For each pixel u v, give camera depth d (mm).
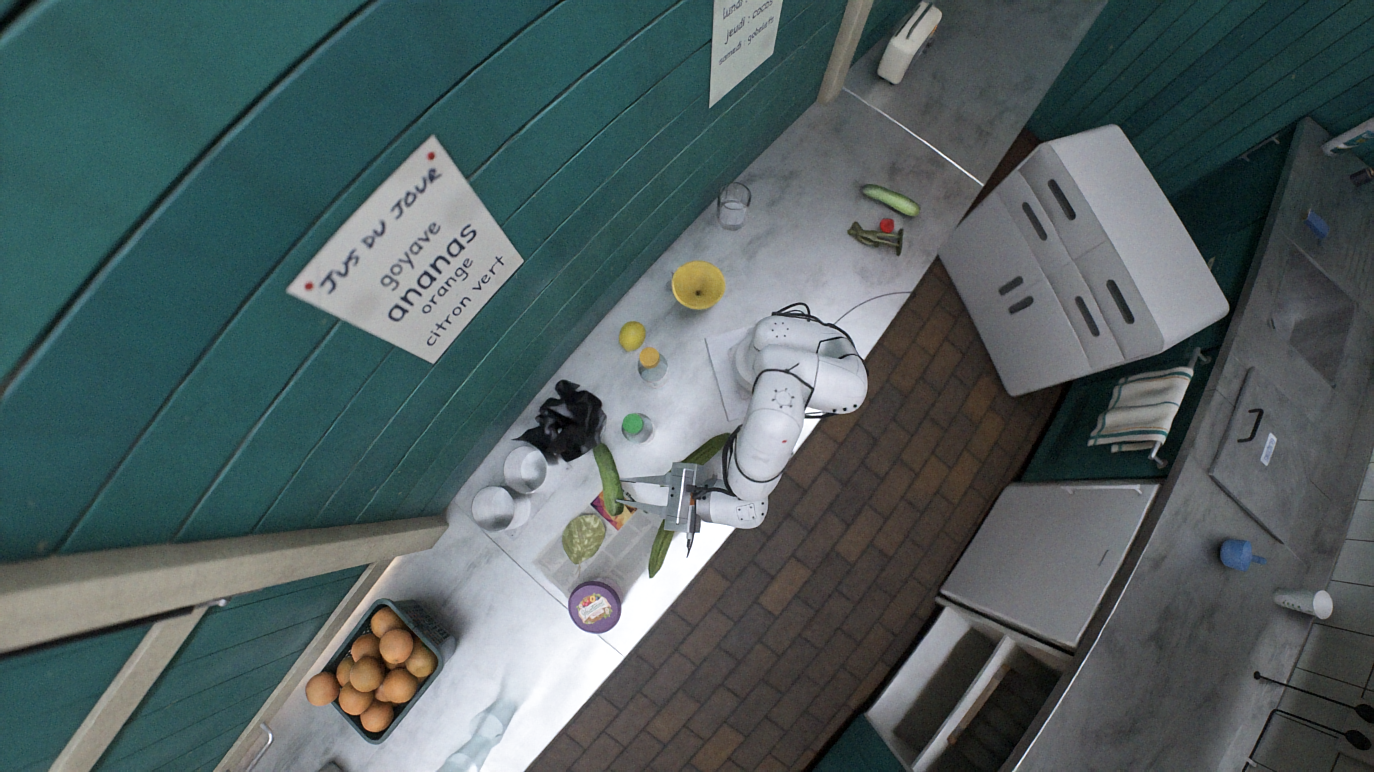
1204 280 1253
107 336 265
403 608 942
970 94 1314
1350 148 1293
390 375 600
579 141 609
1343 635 896
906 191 1235
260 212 315
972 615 1601
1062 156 1327
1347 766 751
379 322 516
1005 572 1556
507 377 922
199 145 250
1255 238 1356
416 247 492
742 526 780
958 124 1288
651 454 1098
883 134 1272
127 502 347
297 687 974
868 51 1338
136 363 293
